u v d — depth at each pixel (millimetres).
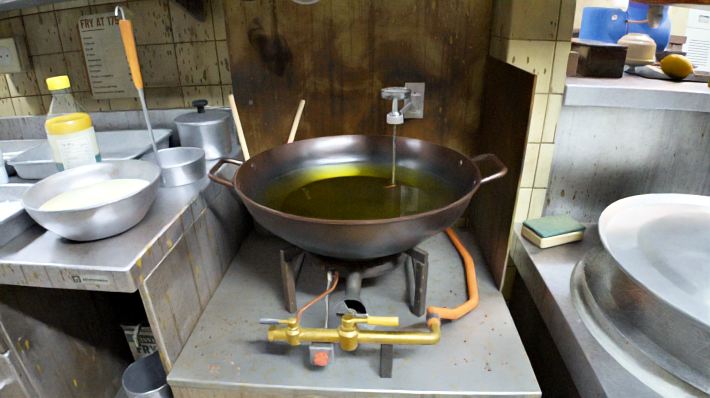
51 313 753
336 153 926
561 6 713
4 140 1038
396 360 633
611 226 676
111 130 975
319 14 870
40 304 725
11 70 935
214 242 814
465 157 769
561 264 750
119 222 567
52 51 945
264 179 819
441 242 951
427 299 765
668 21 1468
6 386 677
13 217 576
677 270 531
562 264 750
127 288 531
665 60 859
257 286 814
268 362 635
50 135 660
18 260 536
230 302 770
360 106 951
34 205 585
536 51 751
